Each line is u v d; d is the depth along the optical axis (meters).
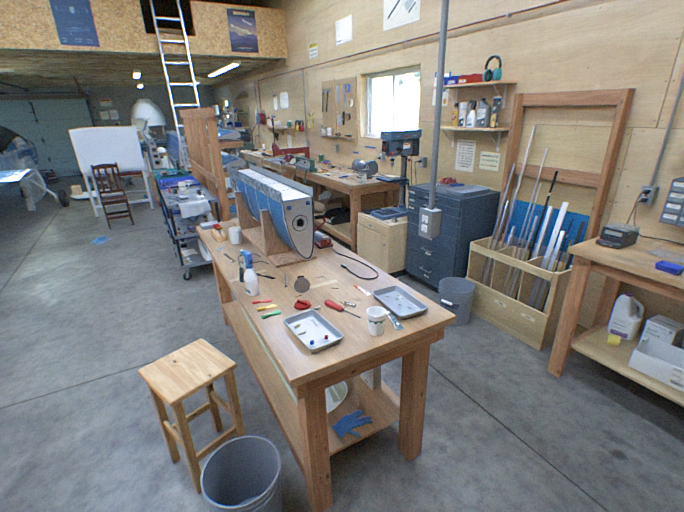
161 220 6.051
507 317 2.784
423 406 1.716
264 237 2.061
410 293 1.680
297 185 2.002
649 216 2.185
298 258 2.064
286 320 1.450
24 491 1.709
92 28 4.867
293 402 1.915
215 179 3.768
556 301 2.469
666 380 1.913
